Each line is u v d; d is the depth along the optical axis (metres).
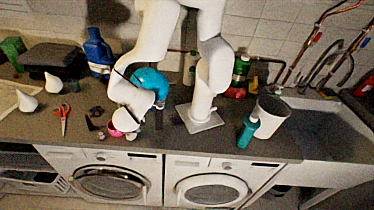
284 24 0.952
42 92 0.890
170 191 1.104
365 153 0.998
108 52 0.924
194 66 0.963
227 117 0.891
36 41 1.056
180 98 0.966
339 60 1.092
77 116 0.796
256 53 1.074
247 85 1.134
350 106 1.180
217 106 0.948
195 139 0.767
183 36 1.012
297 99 1.163
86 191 1.027
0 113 0.759
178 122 0.831
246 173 0.900
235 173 0.904
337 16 0.917
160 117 0.729
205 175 0.900
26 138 0.686
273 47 1.045
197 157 0.792
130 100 0.490
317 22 0.940
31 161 0.965
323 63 1.033
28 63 0.875
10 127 0.716
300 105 1.196
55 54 0.902
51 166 1.013
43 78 0.943
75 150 0.777
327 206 1.328
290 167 0.880
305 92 1.177
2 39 1.053
